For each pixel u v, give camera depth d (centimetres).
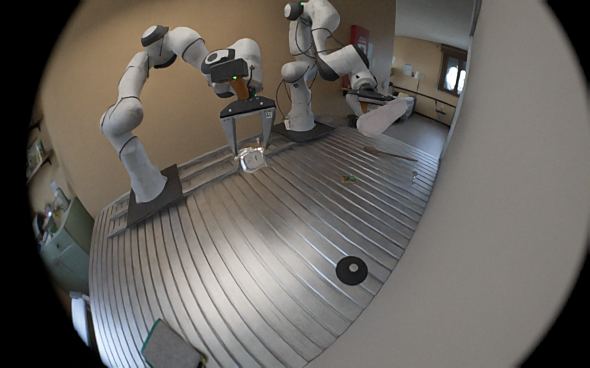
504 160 7.2
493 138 10.7
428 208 42.1
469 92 37.4
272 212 49.8
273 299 29.6
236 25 73.3
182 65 65.1
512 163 5.8
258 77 37.0
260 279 32.4
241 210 51.0
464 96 51.9
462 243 9.3
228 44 77.8
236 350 17.1
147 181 42.4
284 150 80.8
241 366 14.4
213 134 101.9
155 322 14.2
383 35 175.7
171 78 64.1
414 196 56.2
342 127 107.7
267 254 38.2
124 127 28.0
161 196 46.8
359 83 49.3
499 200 6.4
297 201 55.0
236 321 22.9
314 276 34.1
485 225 7.0
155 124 68.5
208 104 89.8
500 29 6.3
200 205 49.3
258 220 46.9
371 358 6.9
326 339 21.5
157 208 41.9
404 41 408.1
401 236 42.5
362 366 6.4
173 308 21.0
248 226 44.9
